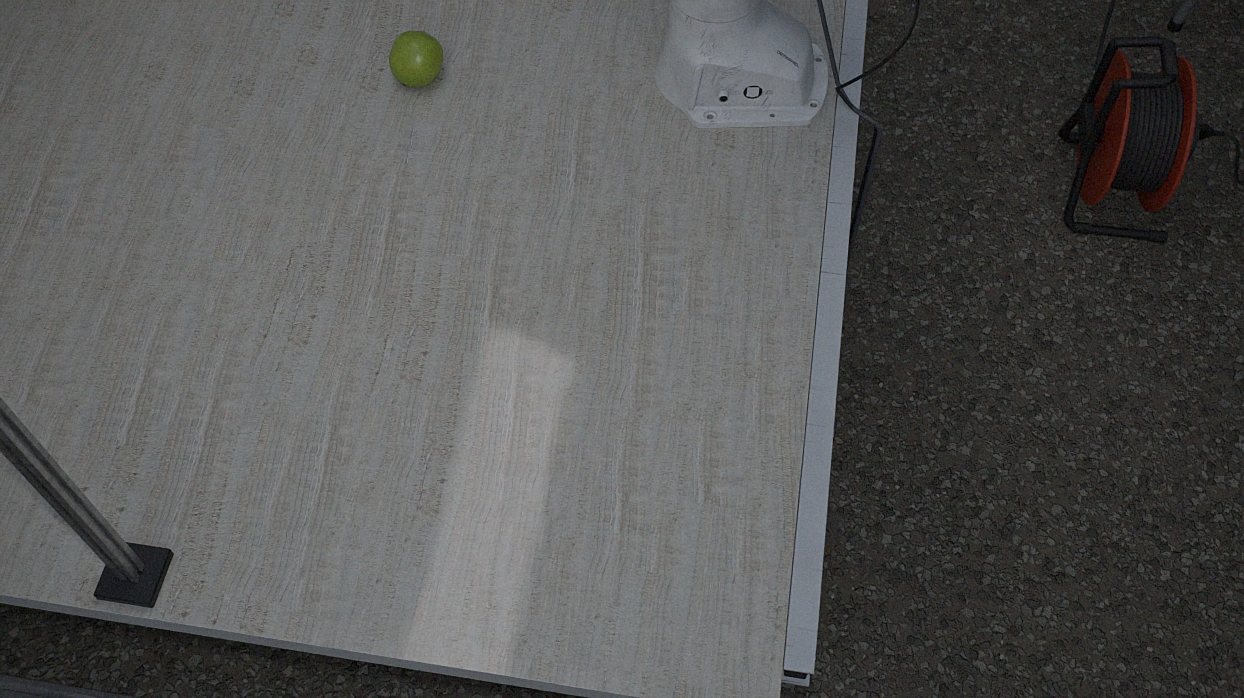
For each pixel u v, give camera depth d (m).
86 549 1.267
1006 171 2.469
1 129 1.570
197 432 1.338
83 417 1.349
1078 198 2.432
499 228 1.483
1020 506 2.083
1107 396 2.195
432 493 1.299
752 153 1.543
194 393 1.364
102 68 1.625
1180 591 2.003
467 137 1.559
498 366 1.381
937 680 1.928
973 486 2.103
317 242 1.473
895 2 2.724
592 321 1.412
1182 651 1.950
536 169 1.531
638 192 1.511
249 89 1.604
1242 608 1.987
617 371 1.377
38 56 1.637
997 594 2.001
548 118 1.575
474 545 1.267
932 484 2.106
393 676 1.935
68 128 1.570
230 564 1.258
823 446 1.329
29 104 1.592
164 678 1.935
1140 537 2.053
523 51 1.638
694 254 1.461
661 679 1.193
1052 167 2.474
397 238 1.476
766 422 1.342
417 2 1.688
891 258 2.357
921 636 1.965
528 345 1.395
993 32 2.674
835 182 1.522
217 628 1.222
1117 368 2.226
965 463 2.126
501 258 1.459
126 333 1.406
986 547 2.045
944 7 2.715
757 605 1.232
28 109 1.588
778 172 1.527
